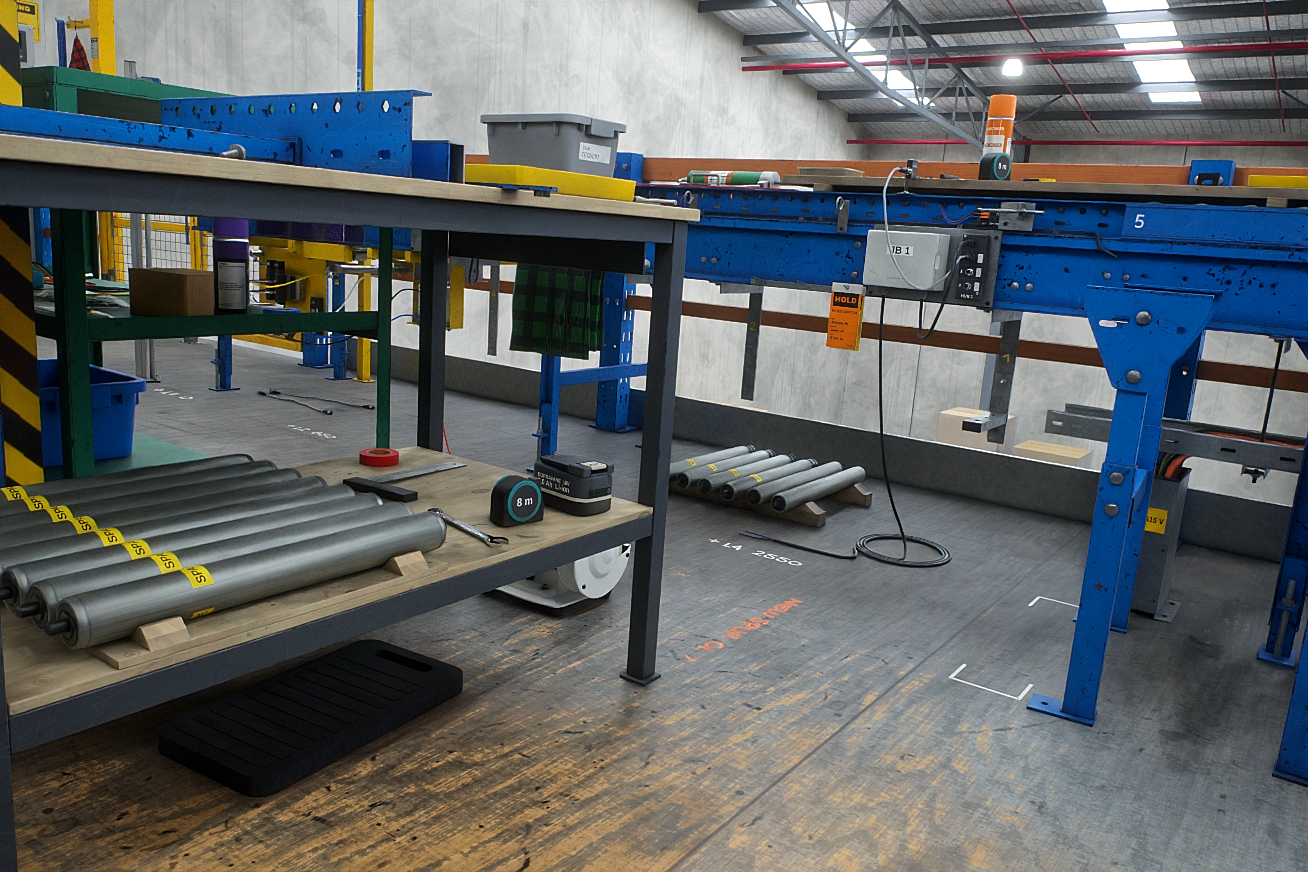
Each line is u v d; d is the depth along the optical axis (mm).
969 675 1755
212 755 1283
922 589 2185
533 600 1897
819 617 1979
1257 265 1896
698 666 1716
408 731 1432
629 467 3128
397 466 1716
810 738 1493
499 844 1187
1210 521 2658
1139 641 1970
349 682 1505
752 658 1764
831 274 2408
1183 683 1784
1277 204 1846
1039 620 2047
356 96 1135
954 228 2179
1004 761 1464
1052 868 1214
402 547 1193
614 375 3187
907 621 1991
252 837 1168
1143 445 1950
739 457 2977
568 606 1946
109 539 1090
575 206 1279
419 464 1740
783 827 1261
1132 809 1359
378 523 1192
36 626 952
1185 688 1763
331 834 1184
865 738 1504
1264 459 1941
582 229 1321
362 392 4114
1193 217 1923
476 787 1303
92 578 969
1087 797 1381
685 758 1411
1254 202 2007
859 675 1724
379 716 1412
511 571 1324
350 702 1447
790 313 3201
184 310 1682
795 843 1229
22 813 1183
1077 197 2230
